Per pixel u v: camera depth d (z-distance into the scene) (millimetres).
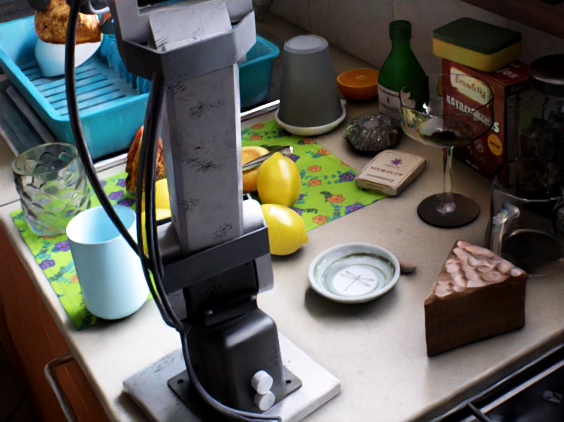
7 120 1352
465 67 1070
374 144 1157
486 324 832
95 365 851
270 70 1314
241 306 741
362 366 821
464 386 790
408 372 810
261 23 1647
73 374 1104
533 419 781
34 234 1064
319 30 1559
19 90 1426
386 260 936
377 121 1190
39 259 1017
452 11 1216
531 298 889
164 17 578
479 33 1075
